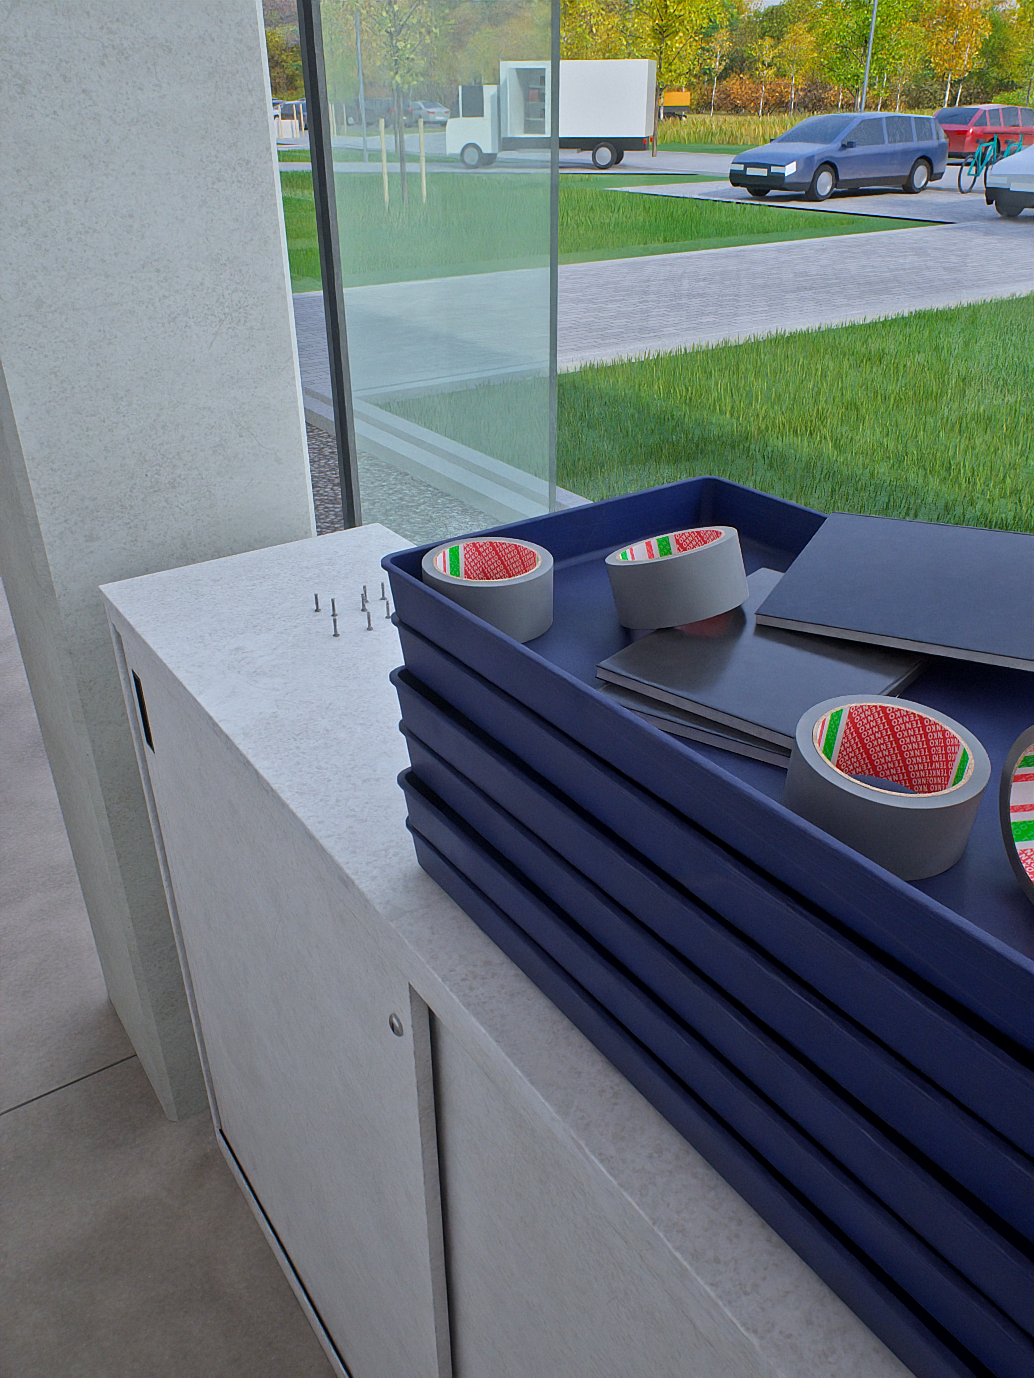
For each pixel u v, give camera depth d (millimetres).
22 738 3517
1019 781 558
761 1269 647
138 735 1670
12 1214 2018
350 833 1033
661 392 7679
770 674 728
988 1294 522
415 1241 1179
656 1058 784
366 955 1041
